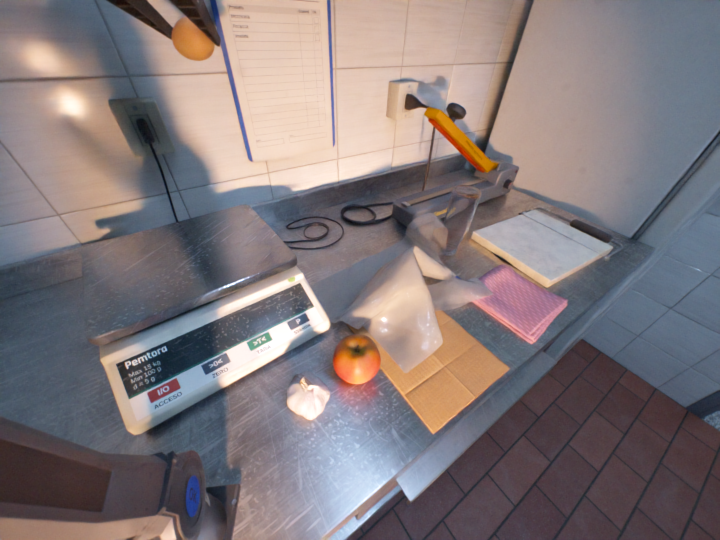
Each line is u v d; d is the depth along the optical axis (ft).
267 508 0.984
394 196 2.857
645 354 4.402
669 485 3.484
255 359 1.307
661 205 2.265
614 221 2.523
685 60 1.891
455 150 3.338
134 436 1.143
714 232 3.362
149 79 1.552
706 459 3.712
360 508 1.048
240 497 1.005
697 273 3.606
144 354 1.188
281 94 1.917
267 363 1.406
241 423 1.191
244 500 0.999
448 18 2.333
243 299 1.401
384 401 1.279
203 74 1.671
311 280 1.875
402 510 3.230
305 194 2.422
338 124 2.323
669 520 3.231
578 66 2.347
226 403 1.252
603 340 4.841
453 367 1.405
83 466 0.456
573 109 2.476
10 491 0.346
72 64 1.371
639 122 2.172
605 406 4.207
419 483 1.186
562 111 2.547
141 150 1.590
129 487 0.525
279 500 1.002
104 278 1.339
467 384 1.339
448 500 3.309
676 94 1.975
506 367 1.413
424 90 2.608
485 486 3.421
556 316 1.697
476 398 1.302
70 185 1.617
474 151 2.337
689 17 1.818
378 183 2.824
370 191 2.825
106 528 0.475
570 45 2.341
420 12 2.175
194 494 0.696
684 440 3.881
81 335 1.499
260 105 1.883
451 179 3.228
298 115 2.056
